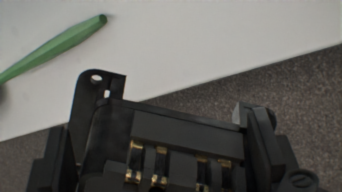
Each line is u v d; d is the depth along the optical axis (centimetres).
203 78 48.2
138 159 22.0
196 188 21.5
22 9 58.4
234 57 45.5
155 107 23.5
